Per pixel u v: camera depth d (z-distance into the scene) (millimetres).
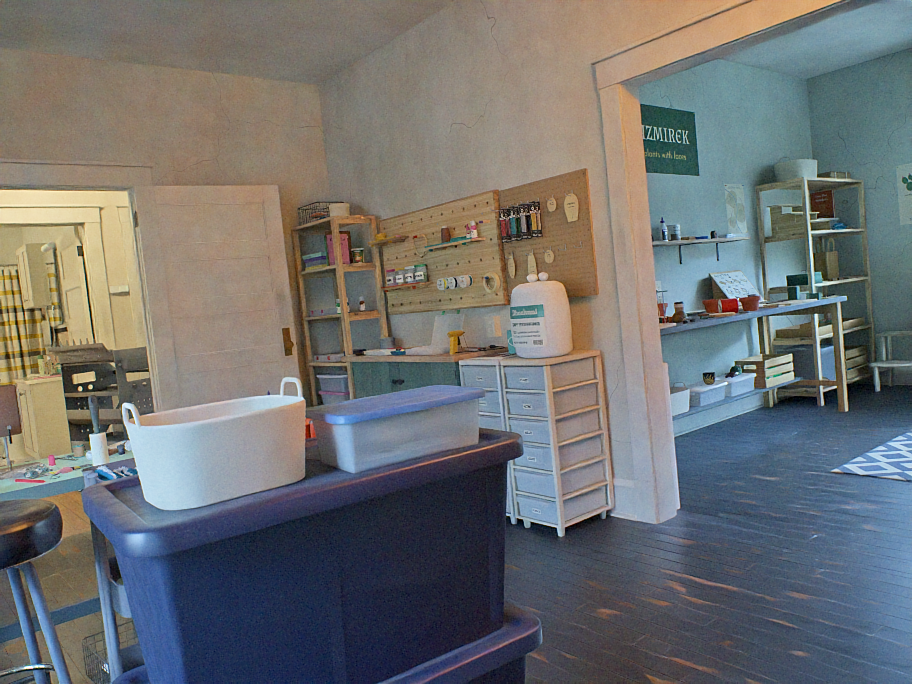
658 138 5195
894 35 5587
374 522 1379
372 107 4817
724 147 5742
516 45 3758
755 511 3431
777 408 5827
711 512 3482
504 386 3505
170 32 4102
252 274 4820
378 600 1402
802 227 5816
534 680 2150
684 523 3368
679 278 5321
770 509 3437
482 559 1545
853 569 2684
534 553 3184
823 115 6559
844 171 6477
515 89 3799
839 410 5470
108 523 1217
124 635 2772
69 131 4281
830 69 6394
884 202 6257
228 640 1233
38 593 1754
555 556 3123
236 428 1309
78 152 4309
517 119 3813
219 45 4370
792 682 2002
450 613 1509
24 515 1707
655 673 2119
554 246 3687
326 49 4623
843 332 6025
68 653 2665
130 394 5089
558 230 3652
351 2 3953
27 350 7763
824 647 2165
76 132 4304
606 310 3504
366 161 4944
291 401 1501
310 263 5047
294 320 5161
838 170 6514
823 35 5402
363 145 4950
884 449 4261
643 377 3360
